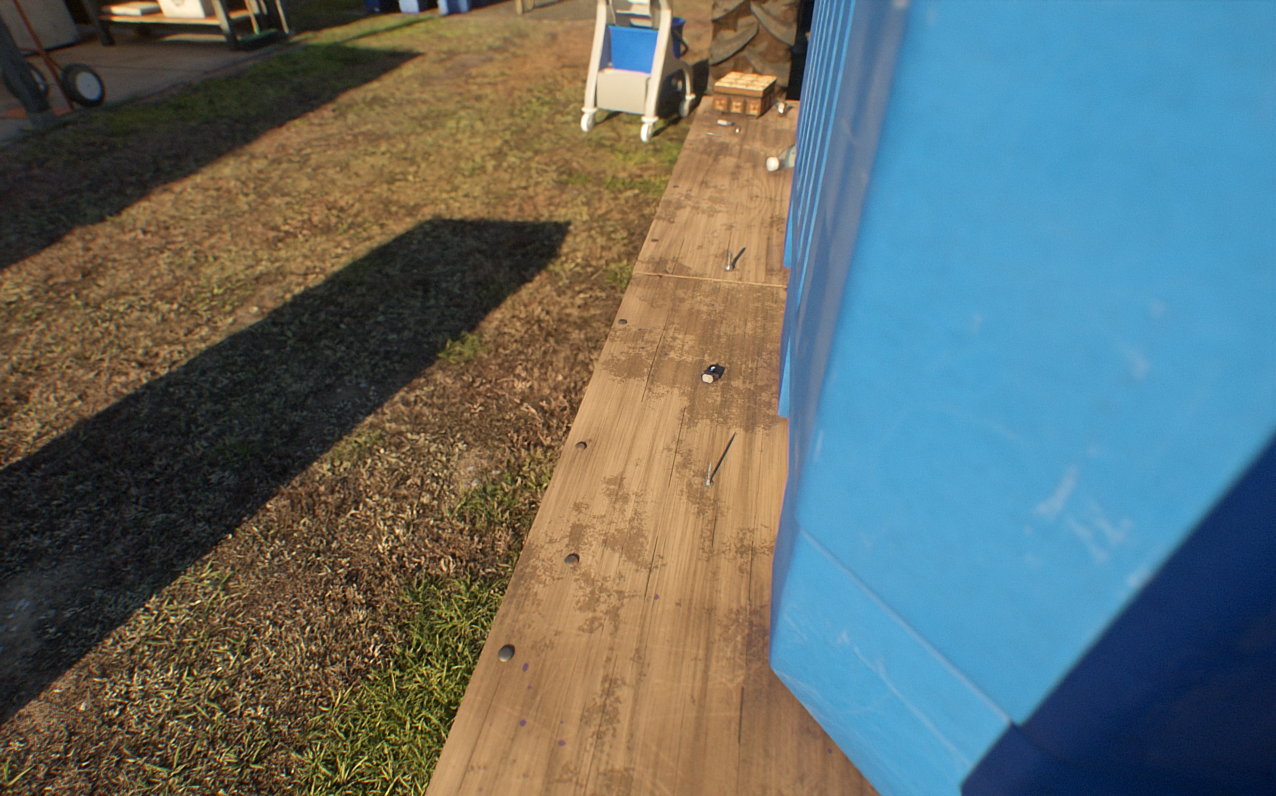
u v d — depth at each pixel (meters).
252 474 1.625
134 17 5.369
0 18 3.552
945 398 0.314
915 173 0.283
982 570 0.333
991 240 0.266
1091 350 0.249
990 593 0.335
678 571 0.704
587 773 0.549
